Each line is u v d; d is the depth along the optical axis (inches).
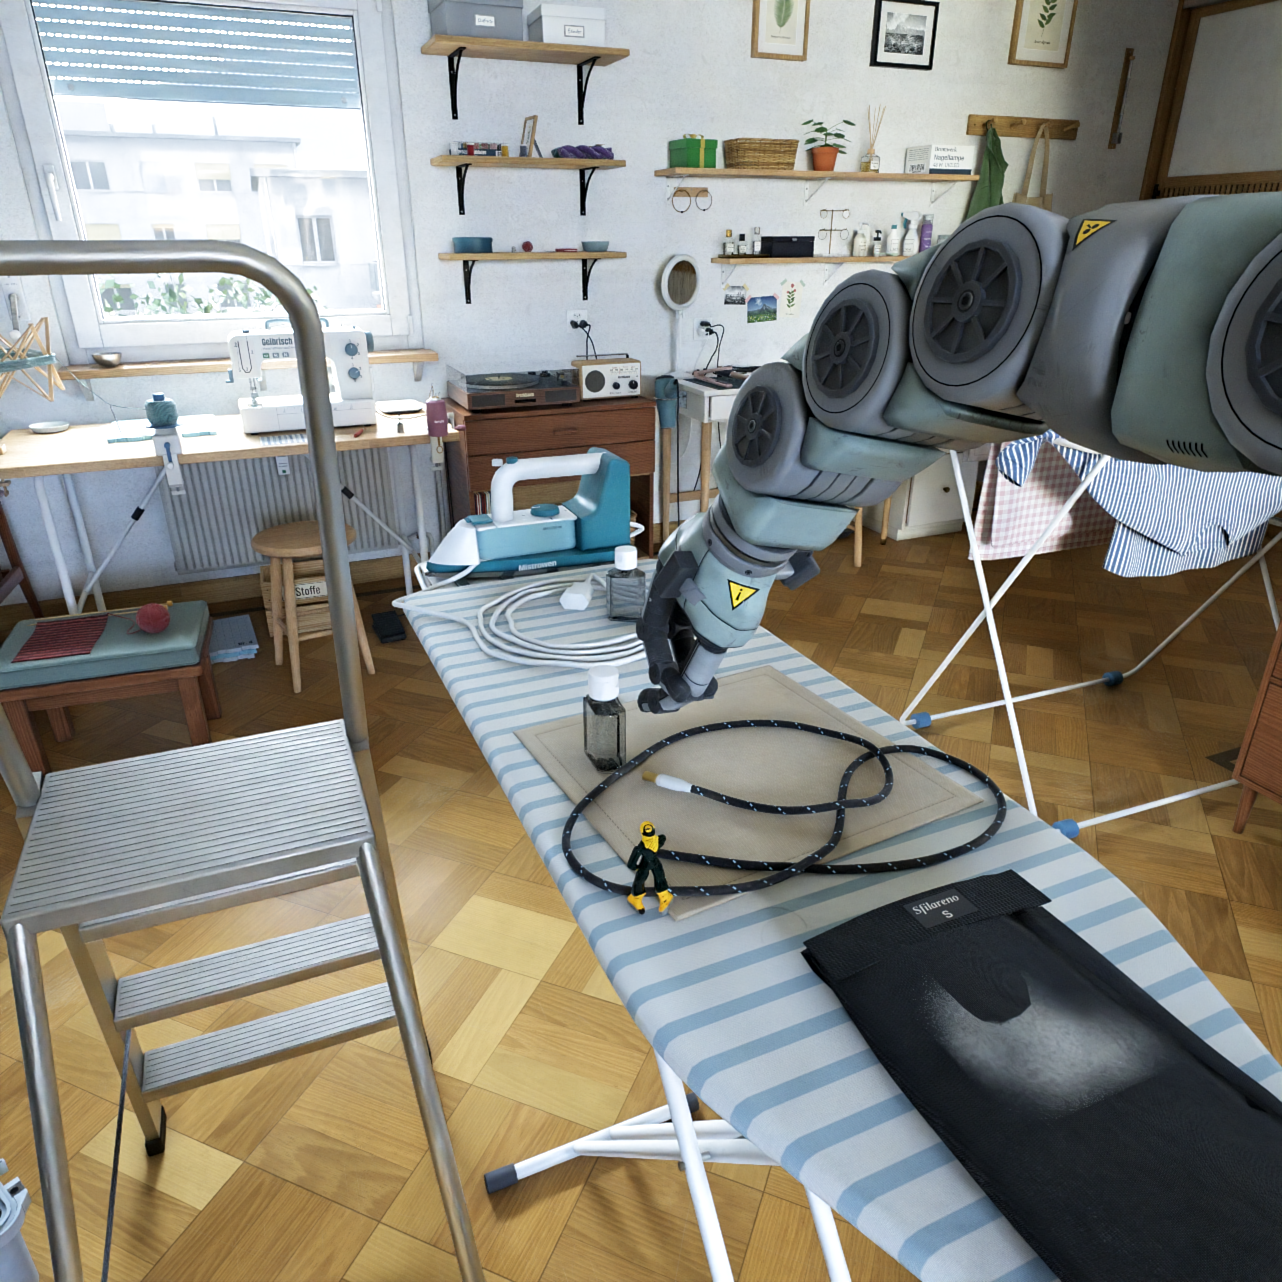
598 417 133.92
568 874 24.83
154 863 32.66
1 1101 59.17
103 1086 60.19
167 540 134.09
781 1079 18.76
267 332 108.93
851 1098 18.34
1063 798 90.56
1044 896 22.68
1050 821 87.02
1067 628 129.44
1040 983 19.81
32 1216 52.23
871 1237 16.36
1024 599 139.72
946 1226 15.97
